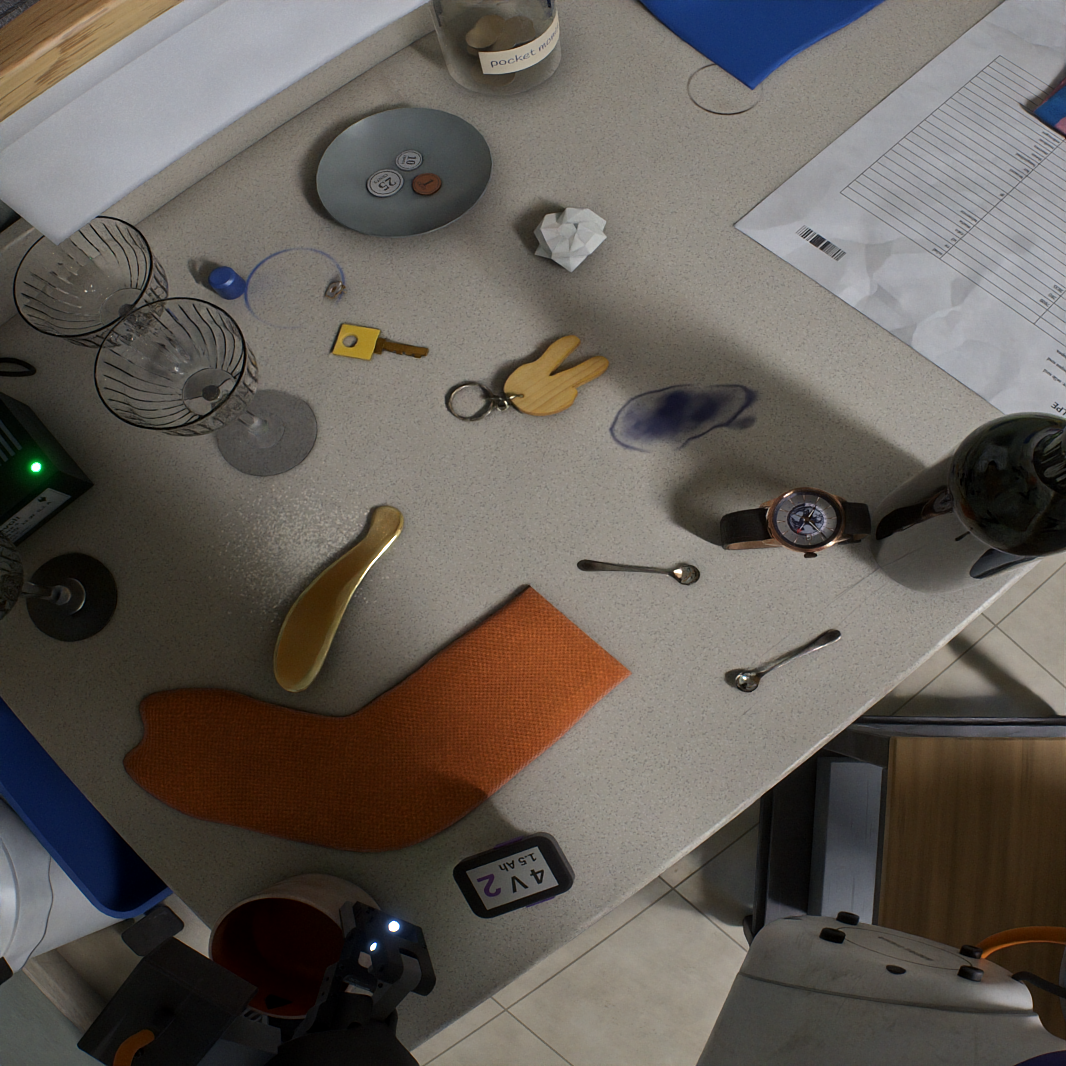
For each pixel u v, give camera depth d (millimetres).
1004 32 757
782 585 645
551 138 728
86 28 295
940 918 627
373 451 667
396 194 712
